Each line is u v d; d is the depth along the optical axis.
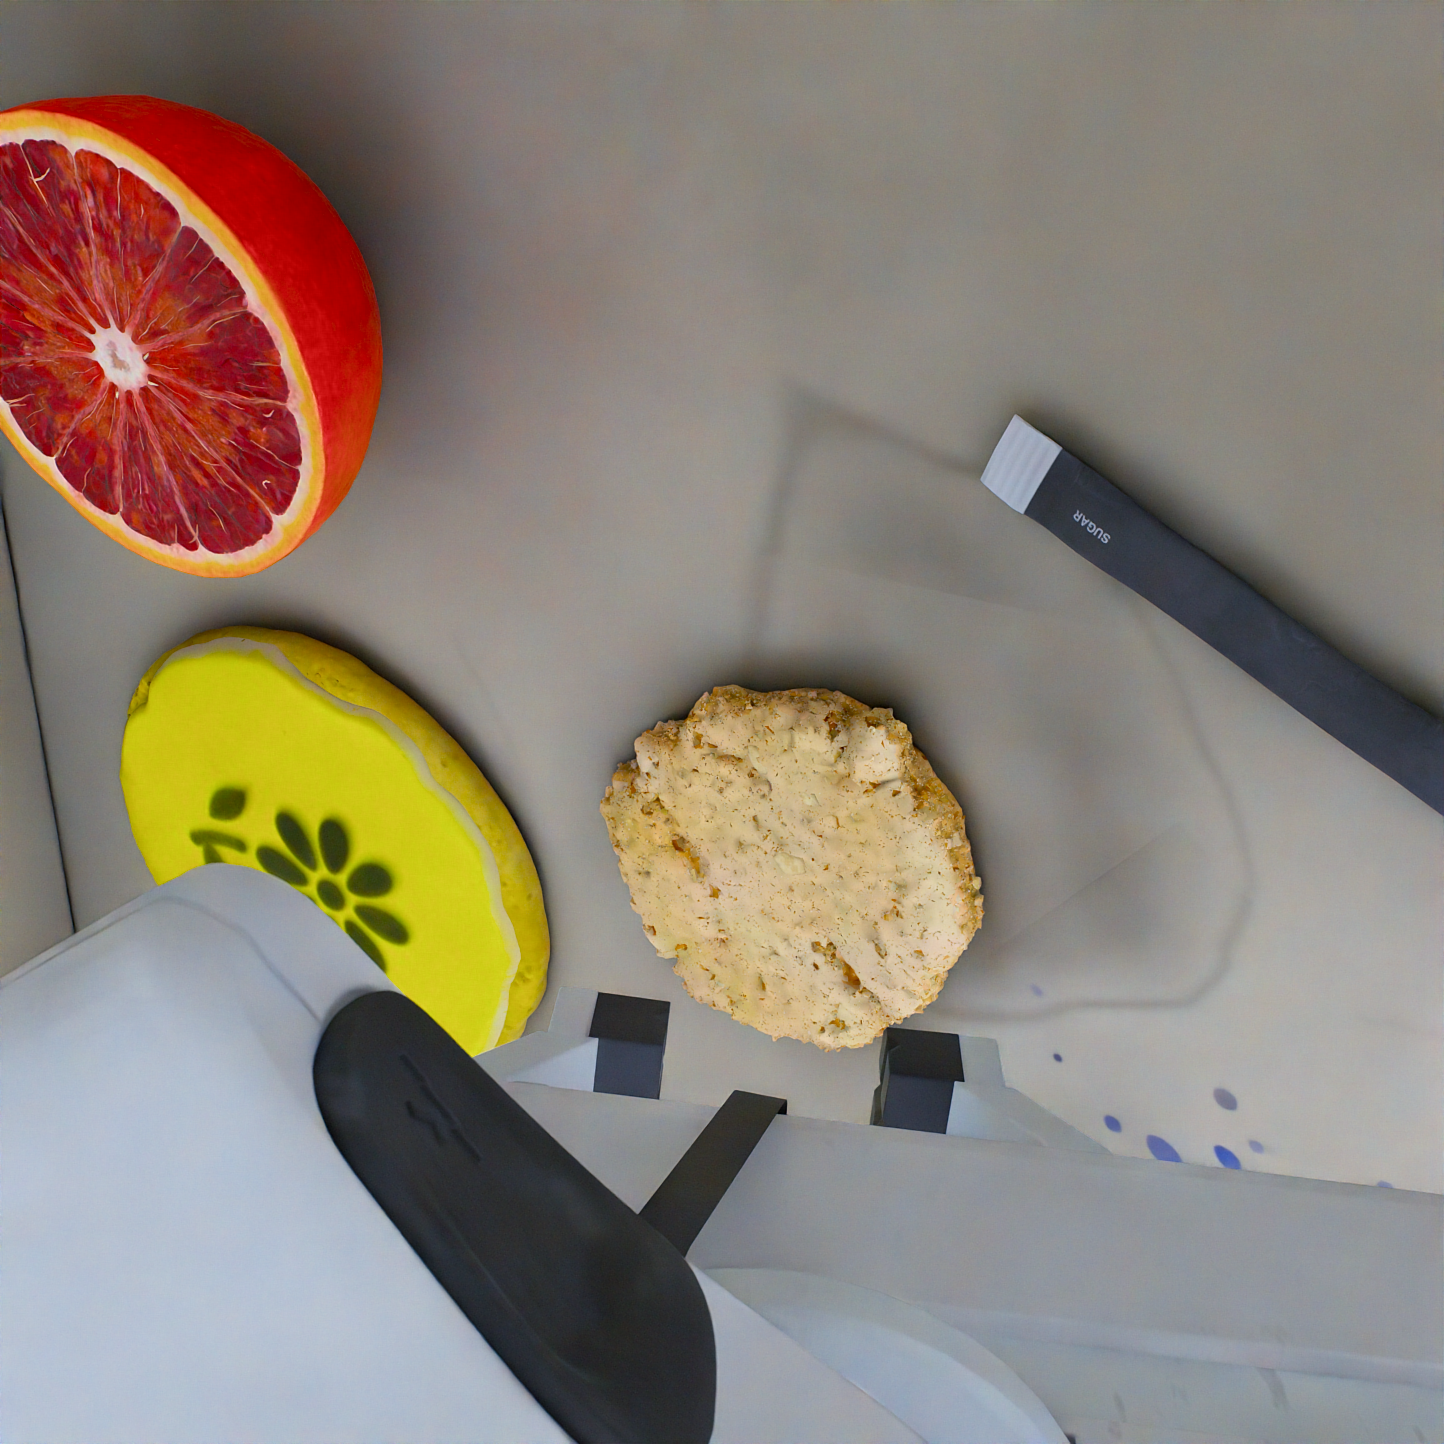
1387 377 0.280
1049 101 0.286
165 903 0.122
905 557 0.331
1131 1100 0.359
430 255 0.351
